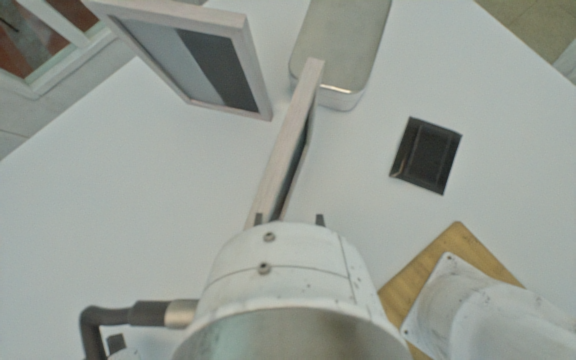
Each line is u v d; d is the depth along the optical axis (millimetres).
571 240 335
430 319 284
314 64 183
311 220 359
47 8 501
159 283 358
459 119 370
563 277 329
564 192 345
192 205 373
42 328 358
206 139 388
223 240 362
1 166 402
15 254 377
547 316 245
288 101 390
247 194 371
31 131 668
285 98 391
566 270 330
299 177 370
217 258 107
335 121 381
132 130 398
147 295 356
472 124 368
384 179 362
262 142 382
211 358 53
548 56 1272
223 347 54
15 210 388
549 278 329
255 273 86
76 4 1494
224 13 194
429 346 295
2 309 365
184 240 366
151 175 384
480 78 378
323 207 361
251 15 418
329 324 56
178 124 395
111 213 379
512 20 1314
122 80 413
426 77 383
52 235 379
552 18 1303
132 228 373
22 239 380
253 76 259
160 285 357
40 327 358
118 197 382
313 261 90
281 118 387
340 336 54
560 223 339
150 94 406
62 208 384
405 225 351
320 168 371
